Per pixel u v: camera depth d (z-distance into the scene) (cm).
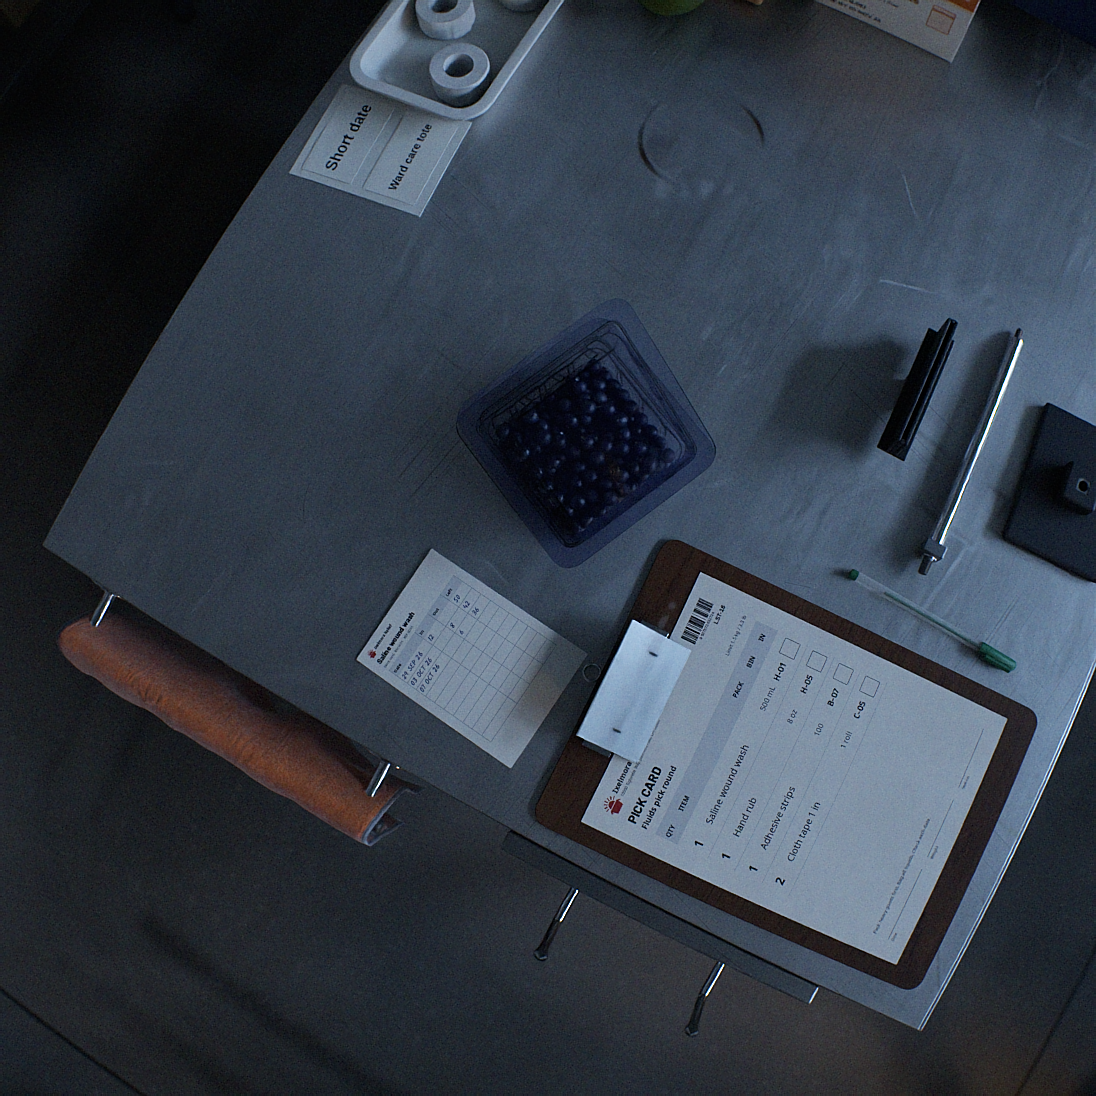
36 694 168.3
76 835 163.2
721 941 69.3
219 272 81.3
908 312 76.5
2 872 162.8
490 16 83.8
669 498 75.1
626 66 82.2
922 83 80.2
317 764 77.2
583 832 70.9
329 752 79.4
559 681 73.1
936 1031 147.5
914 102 79.9
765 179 79.4
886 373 75.7
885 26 80.7
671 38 82.5
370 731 73.6
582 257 79.1
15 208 187.4
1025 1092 143.8
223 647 75.5
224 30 191.4
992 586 72.2
